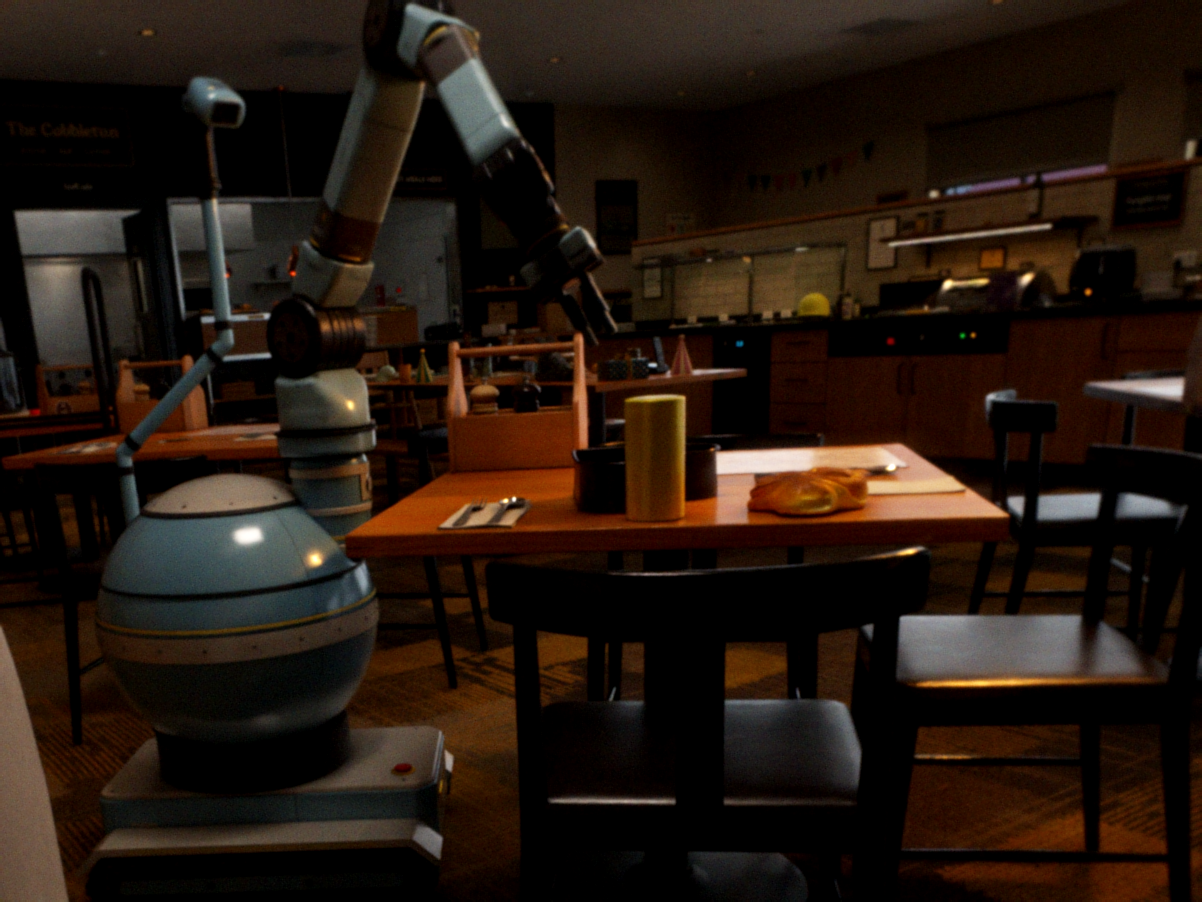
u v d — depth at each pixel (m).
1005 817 2.355
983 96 9.893
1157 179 6.281
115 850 2.129
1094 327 5.995
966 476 6.833
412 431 3.206
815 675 2.234
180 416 3.835
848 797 1.342
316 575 2.050
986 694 1.704
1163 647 3.381
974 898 2.047
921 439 6.989
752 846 1.368
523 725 1.360
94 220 12.452
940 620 2.039
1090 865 2.136
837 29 9.038
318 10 7.544
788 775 1.408
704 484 1.701
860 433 7.347
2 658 0.823
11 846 0.790
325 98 10.120
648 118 11.908
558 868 1.835
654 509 1.539
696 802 1.342
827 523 1.470
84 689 3.704
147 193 9.544
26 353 9.345
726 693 3.238
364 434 2.076
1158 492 1.852
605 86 10.627
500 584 1.324
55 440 13.077
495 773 2.772
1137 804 2.373
